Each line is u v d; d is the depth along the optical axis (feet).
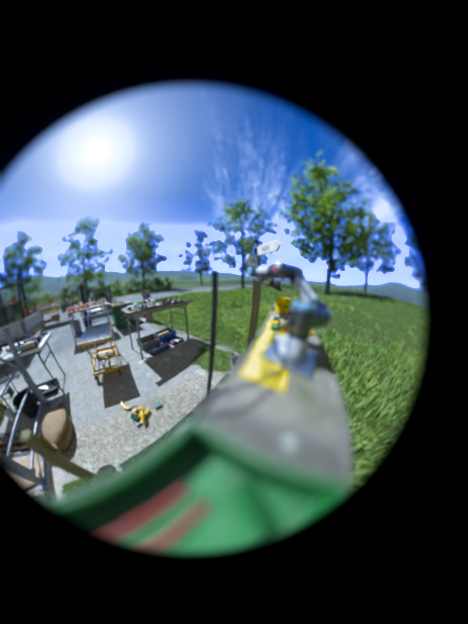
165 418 3.016
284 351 1.144
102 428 2.242
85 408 2.709
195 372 5.201
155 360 6.056
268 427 0.538
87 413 2.554
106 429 2.255
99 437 1.928
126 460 1.559
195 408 3.422
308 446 0.284
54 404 2.256
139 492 0.177
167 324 11.323
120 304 9.665
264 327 2.273
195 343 7.811
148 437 2.329
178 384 4.505
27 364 3.391
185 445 0.447
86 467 0.941
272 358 1.183
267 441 0.427
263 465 0.212
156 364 5.738
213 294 2.087
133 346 7.370
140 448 1.963
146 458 0.272
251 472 0.247
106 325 5.330
